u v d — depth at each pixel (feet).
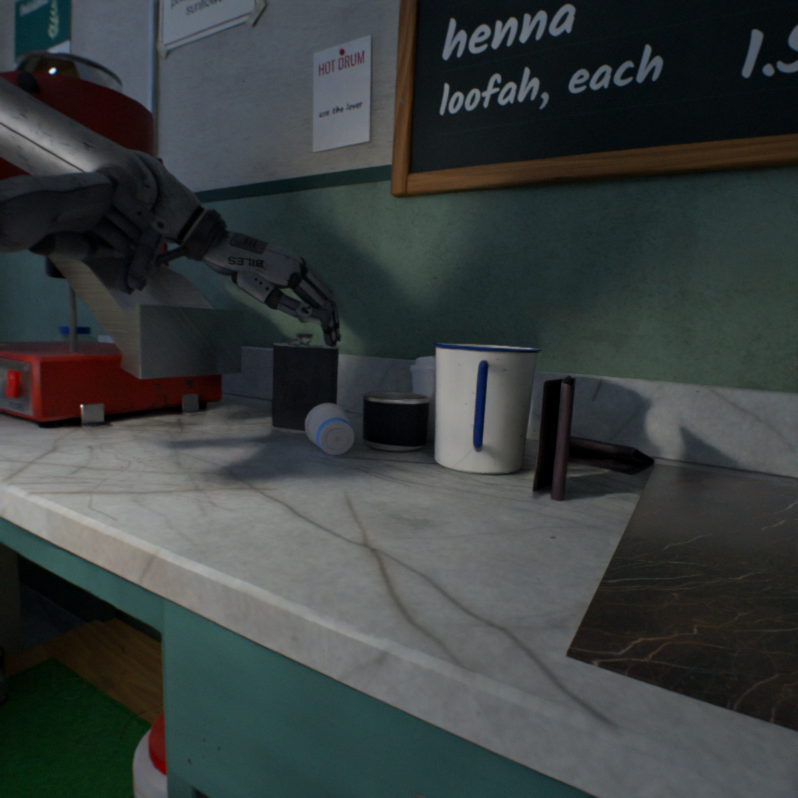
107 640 4.181
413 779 0.869
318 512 1.397
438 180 2.600
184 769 1.211
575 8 2.228
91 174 1.405
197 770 1.184
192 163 3.598
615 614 0.925
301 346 2.325
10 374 2.164
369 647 0.843
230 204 3.446
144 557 1.142
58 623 5.214
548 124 2.336
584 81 2.241
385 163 2.828
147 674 3.808
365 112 2.850
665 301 2.206
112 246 1.637
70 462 1.734
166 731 1.343
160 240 1.548
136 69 3.824
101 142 1.630
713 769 0.604
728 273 2.079
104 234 1.578
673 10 2.043
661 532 1.337
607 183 2.277
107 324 2.204
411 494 1.590
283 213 3.223
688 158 2.046
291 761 1.018
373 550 1.175
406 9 2.599
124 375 2.437
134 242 1.621
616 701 0.712
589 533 1.338
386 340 2.929
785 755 0.619
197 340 2.317
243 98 3.306
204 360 2.362
